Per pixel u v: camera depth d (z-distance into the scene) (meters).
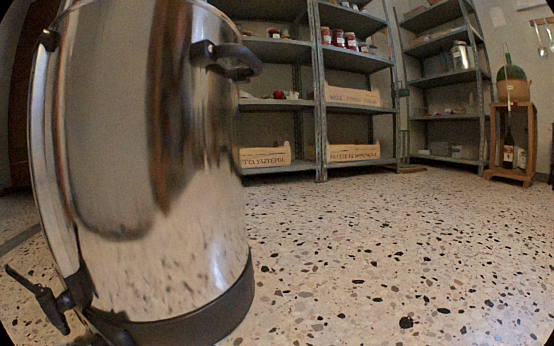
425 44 1.549
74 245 0.144
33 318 0.133
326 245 0.532
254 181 1.435
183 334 0.193
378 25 1.391
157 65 0.162
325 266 0.436
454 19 1.305
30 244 0.351
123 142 0.154
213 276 0.232
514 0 0.573
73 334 0.160
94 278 0.152
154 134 0.171
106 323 0.158
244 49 0.201
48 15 0.822
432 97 1.913
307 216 0.754
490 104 1.004
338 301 0.320
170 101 0.178
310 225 0.672
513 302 0.167
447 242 0.444
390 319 0.254
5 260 0.214
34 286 0.098
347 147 1.379
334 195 1.012
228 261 0.258
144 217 0.171
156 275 0.179
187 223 0.203
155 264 0.179
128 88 0.149
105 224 0.151
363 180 1.326
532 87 0.750
